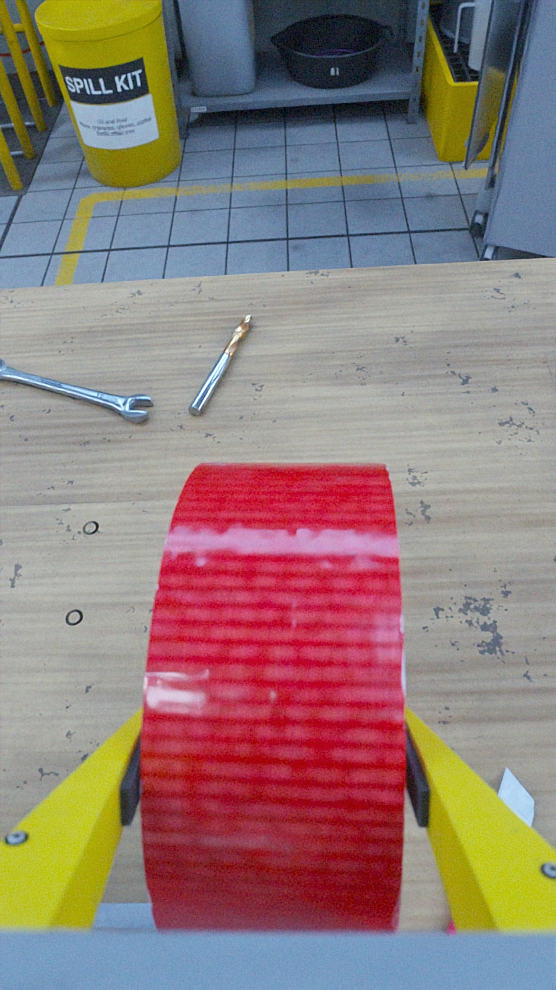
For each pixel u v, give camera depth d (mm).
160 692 126
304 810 121
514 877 91
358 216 2144
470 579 387
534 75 1495
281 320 530
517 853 96
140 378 502
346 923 128
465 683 352
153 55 2046
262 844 123
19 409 492
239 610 131
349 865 122
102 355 520
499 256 1978
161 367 508
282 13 2560
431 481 430
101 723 335
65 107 2748
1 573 390
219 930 134
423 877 302
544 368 481
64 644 361
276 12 2557
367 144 2405
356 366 494
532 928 81
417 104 2411
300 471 165
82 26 1916
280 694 124
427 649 365
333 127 2494
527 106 1552
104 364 514
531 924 82
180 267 2048
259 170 2348
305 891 125
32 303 564
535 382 473
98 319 546
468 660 360
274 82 2485
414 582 389
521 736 335
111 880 294
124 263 2080
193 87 2434
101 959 50
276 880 125
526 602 377
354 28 2529
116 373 507
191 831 124
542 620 370
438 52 2235
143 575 383
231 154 2426
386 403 471
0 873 91
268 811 122
